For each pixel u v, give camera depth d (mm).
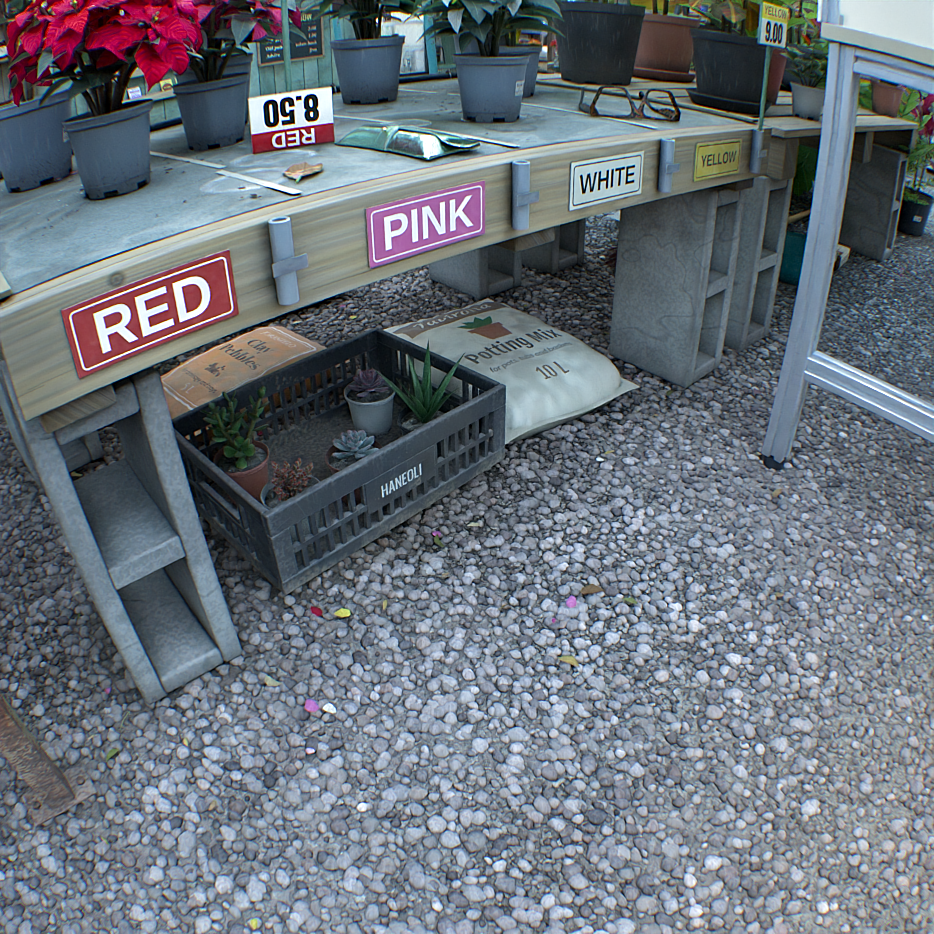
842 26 711
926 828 600
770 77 1462
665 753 724
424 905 591
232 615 892
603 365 1253
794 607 890
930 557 951
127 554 677
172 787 679
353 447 1017
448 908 587
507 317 1387
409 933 561
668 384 1364
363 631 875
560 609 901
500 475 1137
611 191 864
